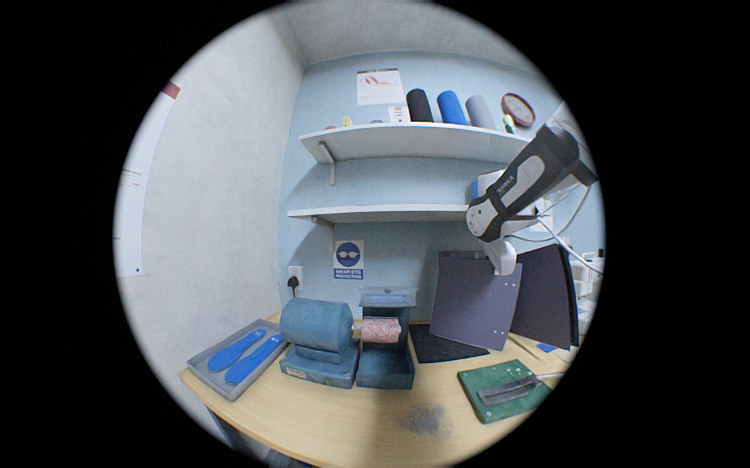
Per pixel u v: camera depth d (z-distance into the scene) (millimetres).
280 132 687
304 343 315
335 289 683
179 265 258
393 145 562
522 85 509
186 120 222
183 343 222
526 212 181
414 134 479
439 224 618
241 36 252
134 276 141
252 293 538
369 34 558
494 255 327
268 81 494
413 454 111
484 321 359
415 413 193
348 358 343
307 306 359
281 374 297
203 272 332
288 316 333
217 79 261
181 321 235
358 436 154
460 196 604
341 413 205
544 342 216
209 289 346
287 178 747
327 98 735
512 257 267
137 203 149
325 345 302
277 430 145
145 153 146
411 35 536
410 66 656
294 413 191
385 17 433
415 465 92
